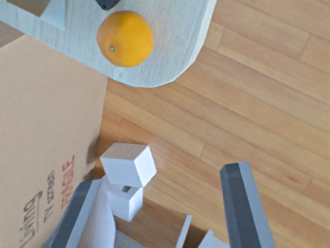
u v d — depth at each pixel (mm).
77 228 123
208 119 1516
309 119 1338
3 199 1394
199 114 1523
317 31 1197
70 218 129
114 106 1697
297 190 1491
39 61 1216
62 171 1674
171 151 1675
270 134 1429
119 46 483
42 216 1709
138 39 483
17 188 1437
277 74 1312
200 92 1475
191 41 499
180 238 1719
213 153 1582
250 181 133
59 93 1386
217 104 1467
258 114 1412
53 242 118
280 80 1317
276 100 1357
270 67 1311
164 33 510
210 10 480
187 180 1713
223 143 1538
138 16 492
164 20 501
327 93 1271
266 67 1317
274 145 1443
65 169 1690
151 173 1735
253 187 129
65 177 1724
